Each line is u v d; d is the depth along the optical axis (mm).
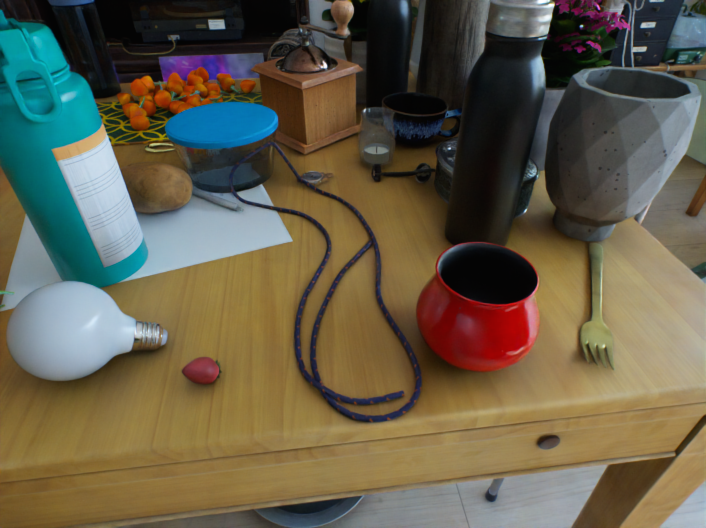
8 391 368
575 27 549
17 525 380
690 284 466
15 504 359
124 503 378
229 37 1888
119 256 460
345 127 759
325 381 374
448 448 386
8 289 466
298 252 513
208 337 413
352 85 726
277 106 724
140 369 385
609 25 548
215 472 365
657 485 479
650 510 521
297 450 355
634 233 539
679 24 2270
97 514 384
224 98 912
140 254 486
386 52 724
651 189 456
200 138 565
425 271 485
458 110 724
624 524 540
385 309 433
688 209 1946
